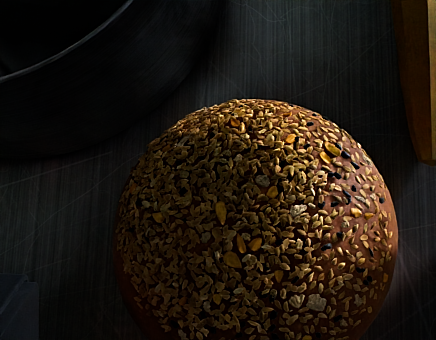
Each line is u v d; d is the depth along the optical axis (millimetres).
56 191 378
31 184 381
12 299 167
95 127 364
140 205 310
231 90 377
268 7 387
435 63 343
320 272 291
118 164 376
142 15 329
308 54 376
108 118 363
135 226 309
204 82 381
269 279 289
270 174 298
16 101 332
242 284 291
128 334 352
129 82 351
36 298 178
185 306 297
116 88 349
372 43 372
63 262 367
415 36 347
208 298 293
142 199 311
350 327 300
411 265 340
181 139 314
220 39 386
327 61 373
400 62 353
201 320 296
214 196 297
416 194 349
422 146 342
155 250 301
